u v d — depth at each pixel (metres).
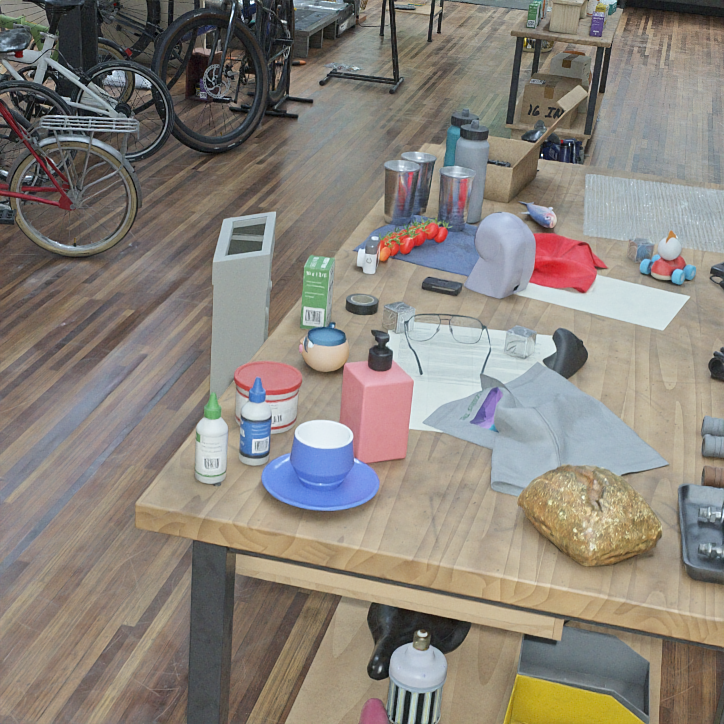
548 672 2.465
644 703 2.392
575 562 1.665
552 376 2.151
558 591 1.613
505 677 2.447
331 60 8.562
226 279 3.254
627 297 2.550
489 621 1.802
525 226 2.477
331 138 6.774
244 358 3.349
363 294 2.402
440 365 2.186
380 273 2.563
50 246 4.874
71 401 3.837
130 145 6.355
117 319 4.413
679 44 10.162
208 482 1.768
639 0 11.714
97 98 5.807
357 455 1.846
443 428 1.971
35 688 2.664
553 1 6.554
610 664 2.451
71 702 2.634
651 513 1.679
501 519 1.747
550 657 2.471
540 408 1.931
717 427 2.001
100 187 5.714
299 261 5.066
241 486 1.772
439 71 8.518
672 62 9.455
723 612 1.589
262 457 1.823
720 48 10.146
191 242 5.165
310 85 7.849
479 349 2.260
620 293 2.567
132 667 2.749
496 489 1.817
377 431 1.839
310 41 8.886
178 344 4.266
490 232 2.461
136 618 2.905
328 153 6.508
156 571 3.078
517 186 3.103
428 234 2.719
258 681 2.741
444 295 2.482
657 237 2.911
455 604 1.804
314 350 2.095
